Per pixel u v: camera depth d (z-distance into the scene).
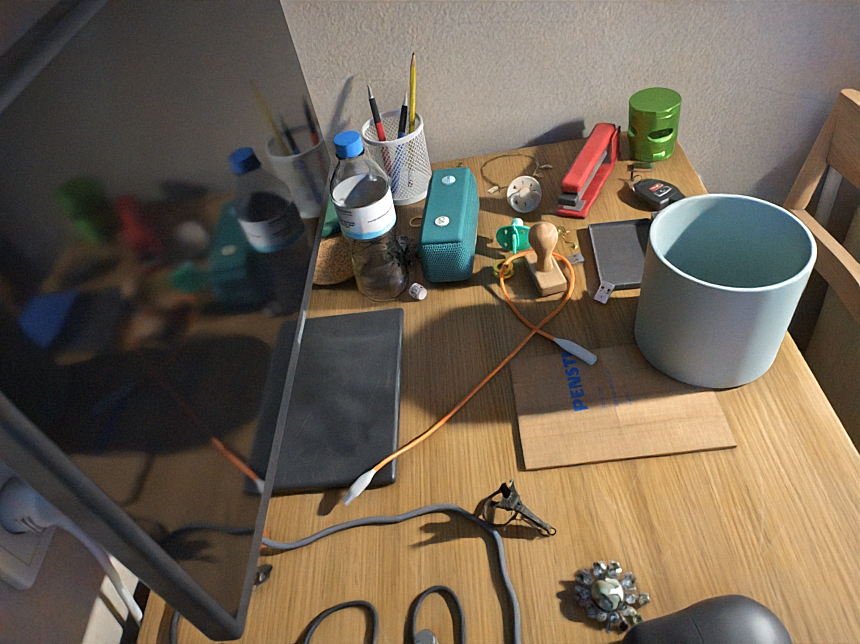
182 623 0.529
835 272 0.822
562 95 0.898
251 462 0.453
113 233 0.323
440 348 0.689
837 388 1.073
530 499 0.551
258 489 0.460
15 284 0.255
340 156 0.628
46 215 0.276
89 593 0.509
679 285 0.530
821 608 0.455
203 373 0.399
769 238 0.586
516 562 0.516
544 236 0.677
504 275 0.751
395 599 0.512
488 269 0.763
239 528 0.423
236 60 0.511
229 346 0.439
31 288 0.263
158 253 0.363
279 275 0.552
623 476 0.551
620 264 0.726
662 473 0.546
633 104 0.820
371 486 0.587
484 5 0.812
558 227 0.776
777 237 0.578
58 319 0.277
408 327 0.719
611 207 0.803
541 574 0.506
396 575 0.525
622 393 0.604
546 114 0.918
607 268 0.725
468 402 0.633
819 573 0.471
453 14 0.818
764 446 0.547
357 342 0.700
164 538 0.337
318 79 0.874
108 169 0.325
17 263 0.257
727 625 0.423
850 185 1.015
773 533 0.496
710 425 0.565
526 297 0.720
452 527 0.546
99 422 0.296
